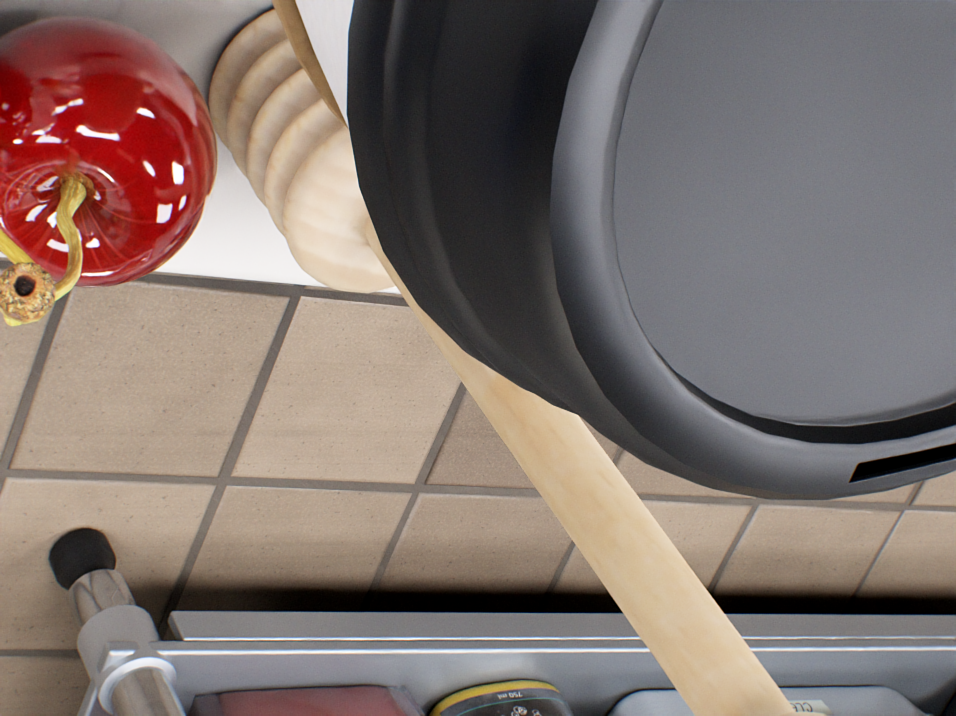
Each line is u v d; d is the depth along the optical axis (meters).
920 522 1.945
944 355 0.143
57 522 1.540
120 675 1.450
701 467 0.136
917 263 0.137
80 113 0.209
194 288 1.470
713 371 0.135
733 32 0.122
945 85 0.130
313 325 1.531
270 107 0.227
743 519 1.842
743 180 0.128
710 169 0.126
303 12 0.145
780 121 0.127
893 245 0.136
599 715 1.697
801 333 0.136
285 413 1.568
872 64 0.127
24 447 1.490
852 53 0.126
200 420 1.538
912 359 0.142
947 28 0.128
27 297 0.181
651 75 0.121
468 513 1.703
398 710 1.549
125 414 1.508
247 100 0.232
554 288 0.124
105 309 1.449
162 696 1.436
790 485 0.140
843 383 0.140
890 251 0.136
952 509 1.955
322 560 1.670
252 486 1.598
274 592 1.670
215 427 1.548
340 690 1.546
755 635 1.743
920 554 1.972
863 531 1.918
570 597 1.811
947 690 1.872
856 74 0.127
